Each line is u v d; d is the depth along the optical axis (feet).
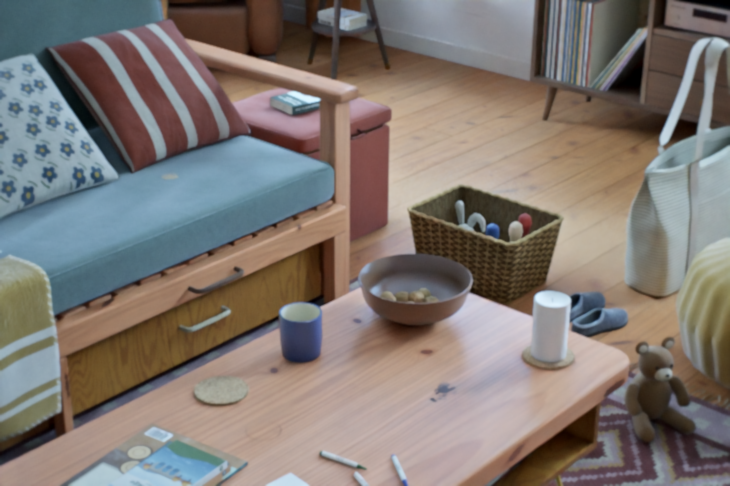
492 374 8.105
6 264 9.400
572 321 11.715
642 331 11.563
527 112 16.940
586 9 15.759
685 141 12.373
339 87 11.287
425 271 9.036
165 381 10.705
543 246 12.082
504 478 8.121
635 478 9.498
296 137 12.350
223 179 10.983
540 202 14.216
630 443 9.913
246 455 7.284
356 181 13.031
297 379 8.037
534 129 16.350
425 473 7.136
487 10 18.318
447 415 7.672
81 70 11.233
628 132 16.266
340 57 19.135
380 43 18.400
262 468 7.170
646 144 15.879
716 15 14.653
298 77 11.539
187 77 11.645
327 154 11.520
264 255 10.901
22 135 10.411
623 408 10.366
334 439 7.435
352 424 7.578
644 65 15.344
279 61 18.939
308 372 8.115
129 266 9.878
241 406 7.750
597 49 15.999
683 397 10.042
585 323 11.579
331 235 11.495
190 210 10.417
